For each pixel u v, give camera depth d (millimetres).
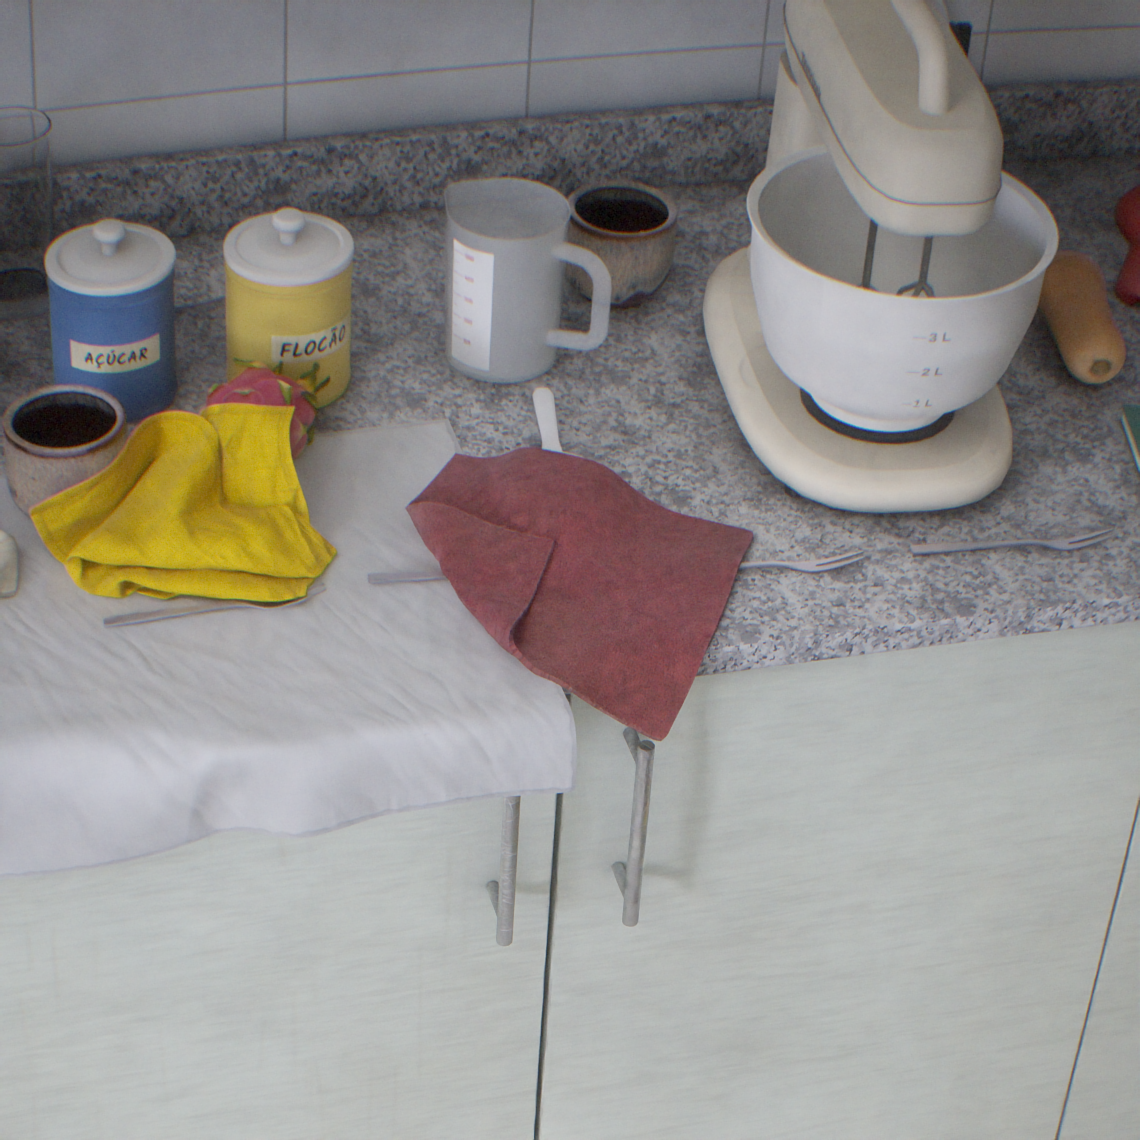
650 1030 2347
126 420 2051
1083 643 2177
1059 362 2312
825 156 2142
